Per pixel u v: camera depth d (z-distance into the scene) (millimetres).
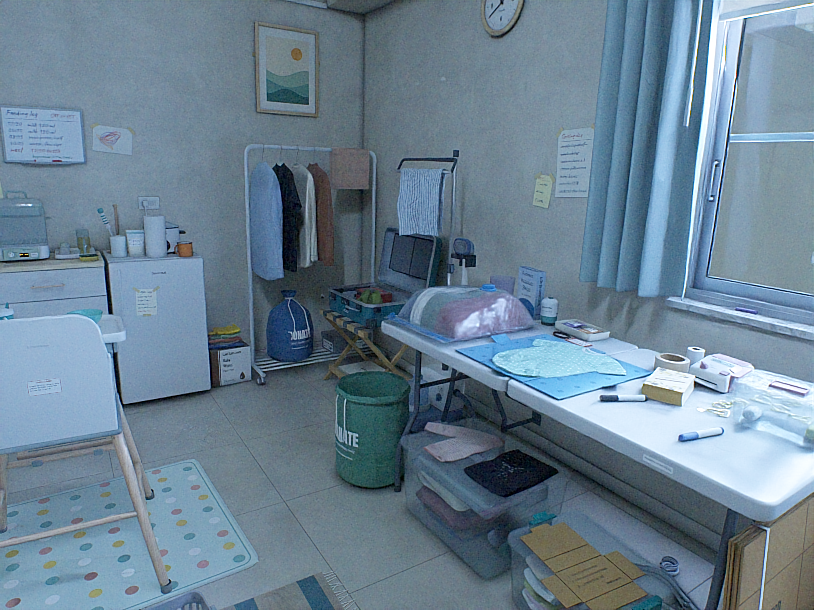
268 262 3376
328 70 3739
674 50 1761
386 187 3775
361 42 3824
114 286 2845
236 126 3490
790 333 1700
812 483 1115
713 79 1911
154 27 3114
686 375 1594
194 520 2089
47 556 1849
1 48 2750
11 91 2815
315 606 1689
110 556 1869
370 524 2114
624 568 1536
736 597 1178
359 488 2356
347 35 3757
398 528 2095
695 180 1843
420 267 3346
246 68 3444
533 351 1869
